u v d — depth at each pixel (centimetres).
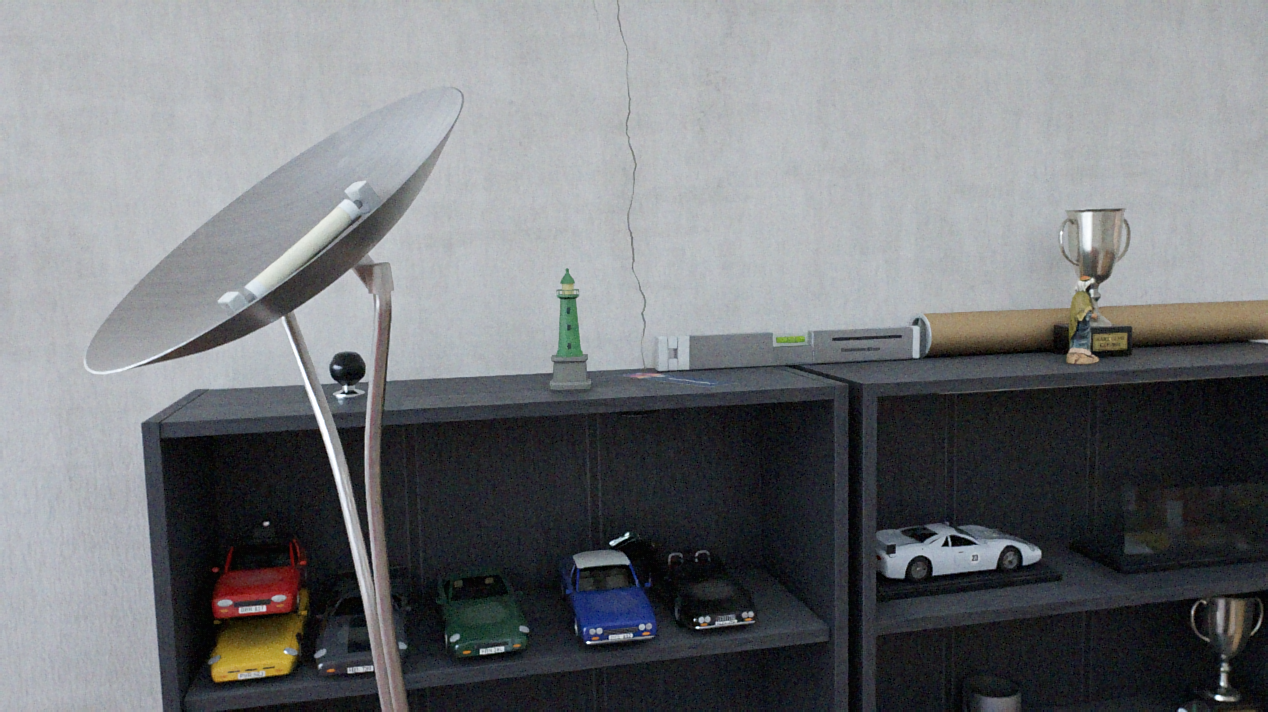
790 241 148.8
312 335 134.7
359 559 81.6
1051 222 158.4
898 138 151.1
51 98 124.9
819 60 147.1
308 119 132.0
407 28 133.7
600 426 143.2
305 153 88.0
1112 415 162.4
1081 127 157.9
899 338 147.6
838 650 126.0
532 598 139.7
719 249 146.4
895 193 151.8
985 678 160.4
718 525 148.8
